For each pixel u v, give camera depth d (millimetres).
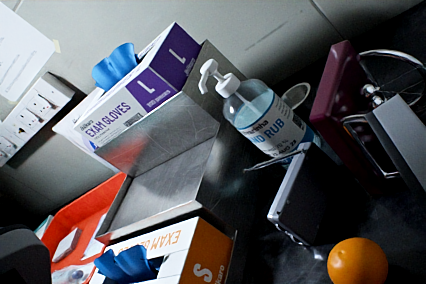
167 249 475
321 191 433
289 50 688
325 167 442
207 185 484
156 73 520
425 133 54
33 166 1247
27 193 1413
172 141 609
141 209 597
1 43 854
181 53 573
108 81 637
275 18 648
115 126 629
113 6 710
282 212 396
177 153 630
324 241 410
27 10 767
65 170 1215
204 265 448
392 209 374
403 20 567
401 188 382
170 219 512
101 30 759
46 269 71
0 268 63
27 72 906
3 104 1029
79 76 874
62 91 891
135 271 485
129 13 713
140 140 628
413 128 57
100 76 638
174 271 433
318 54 680
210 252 462
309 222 416
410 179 51
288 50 688
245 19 663
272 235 475
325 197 436
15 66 901
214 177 498
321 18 628
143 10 701
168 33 571
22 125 1029
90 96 867
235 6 650
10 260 64
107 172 1162
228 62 629
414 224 347
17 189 1409
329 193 440
